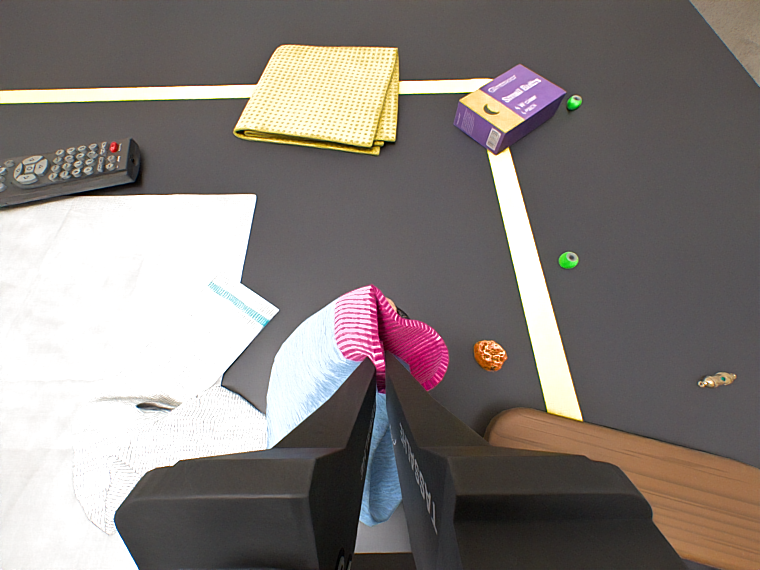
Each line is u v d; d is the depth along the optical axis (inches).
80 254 10.66
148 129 13.22
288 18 16.70
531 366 9.06
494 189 11.79
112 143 11.76
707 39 15.73
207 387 8.71
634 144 12.73
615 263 10.45
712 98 13.87
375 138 12.40
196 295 10.00
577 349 9.26
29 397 8.71
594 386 8.82
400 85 14.33
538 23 16.39
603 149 12.62
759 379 8.88
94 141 12.94
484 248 10.72
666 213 11.29
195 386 8.69
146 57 15.32
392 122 12.81
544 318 9.65
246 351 9.28
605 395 8.72
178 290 10.07
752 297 9.92
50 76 14.74
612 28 16.17
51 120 13.48
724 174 12.04
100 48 15.65
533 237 10.89
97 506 7.55
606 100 13.85
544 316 9.68
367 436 3.77
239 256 10.59
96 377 8.95
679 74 14.58
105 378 8.94
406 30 16.18
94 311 9.77
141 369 8.89
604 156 12.46
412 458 2.88
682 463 6.76
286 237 10.94
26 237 10.95
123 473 7.36
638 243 10.77
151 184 11.97
